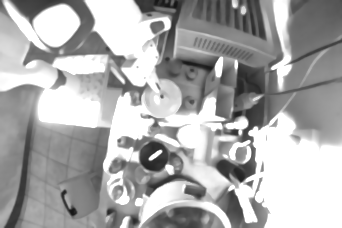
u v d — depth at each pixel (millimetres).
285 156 243
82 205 879
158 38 471
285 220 202
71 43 138
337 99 162
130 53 209
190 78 483
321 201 158
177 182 360
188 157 449
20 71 263
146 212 280
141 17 171
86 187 983
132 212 424
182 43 374
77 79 550
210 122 464
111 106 1014
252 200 327
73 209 818
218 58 406
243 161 358
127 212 423
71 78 508
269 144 339
